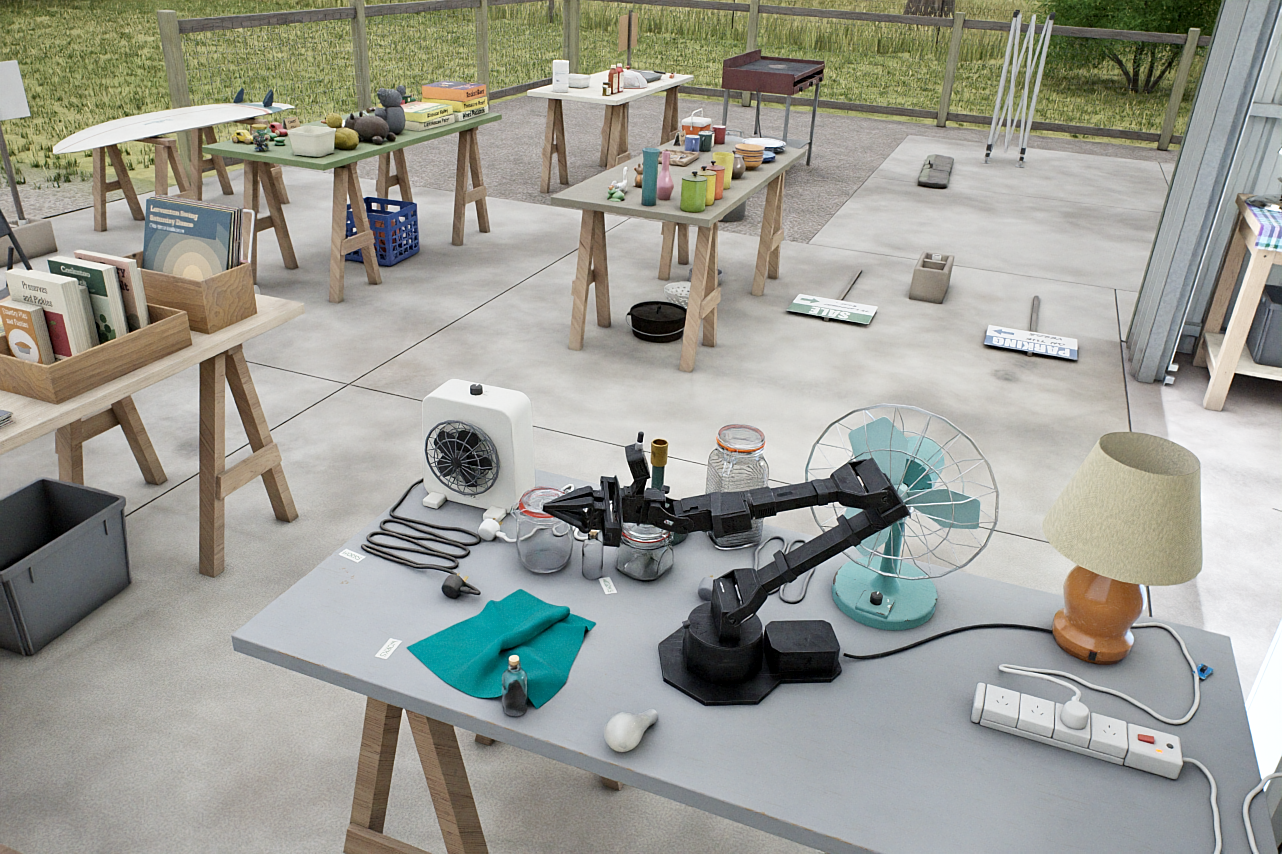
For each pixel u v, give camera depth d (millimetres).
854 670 1653
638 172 4658
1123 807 1413
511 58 15137
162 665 2700
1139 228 7502
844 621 1771
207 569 3066
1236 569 3360
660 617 1758
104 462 3669
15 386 2428
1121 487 1539
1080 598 1669
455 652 1647
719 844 2250
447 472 2014
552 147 7603
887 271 6235
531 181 8008
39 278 2435
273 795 2319
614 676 1613
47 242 5793
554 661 1638
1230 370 4440
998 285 6077
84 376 2453
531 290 5611
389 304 5306
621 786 2386
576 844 2233
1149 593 3215
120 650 2747
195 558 3152
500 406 1947
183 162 7306
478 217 6565
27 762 2375
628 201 4447
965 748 1503
